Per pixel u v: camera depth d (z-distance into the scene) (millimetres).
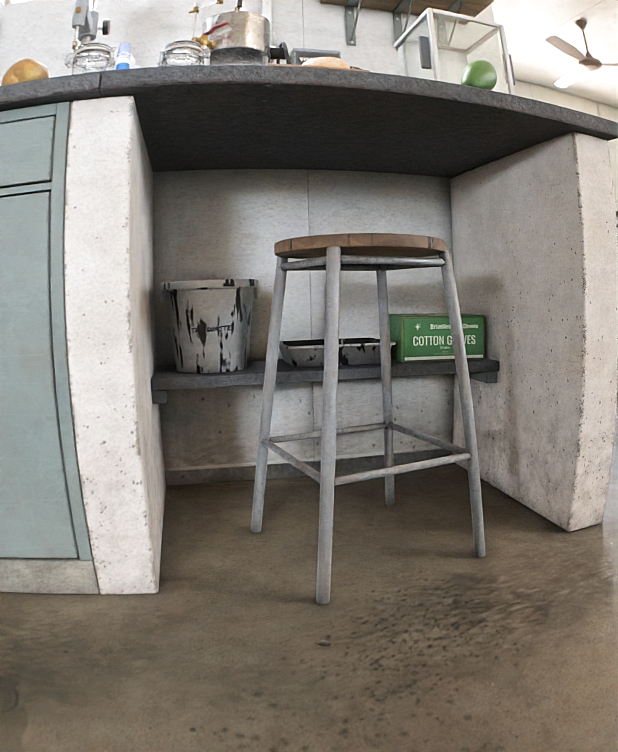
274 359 1080
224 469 1486
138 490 851
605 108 5020
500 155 1199
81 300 795
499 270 1287
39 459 807
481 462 1430
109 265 797
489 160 1258
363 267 1118
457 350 949
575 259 990
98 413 823
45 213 760
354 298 1499
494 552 1000
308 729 552
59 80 707
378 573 955
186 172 1362
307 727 556
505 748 481
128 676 642
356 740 528
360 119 977
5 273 758
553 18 3292
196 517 1237
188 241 1389
